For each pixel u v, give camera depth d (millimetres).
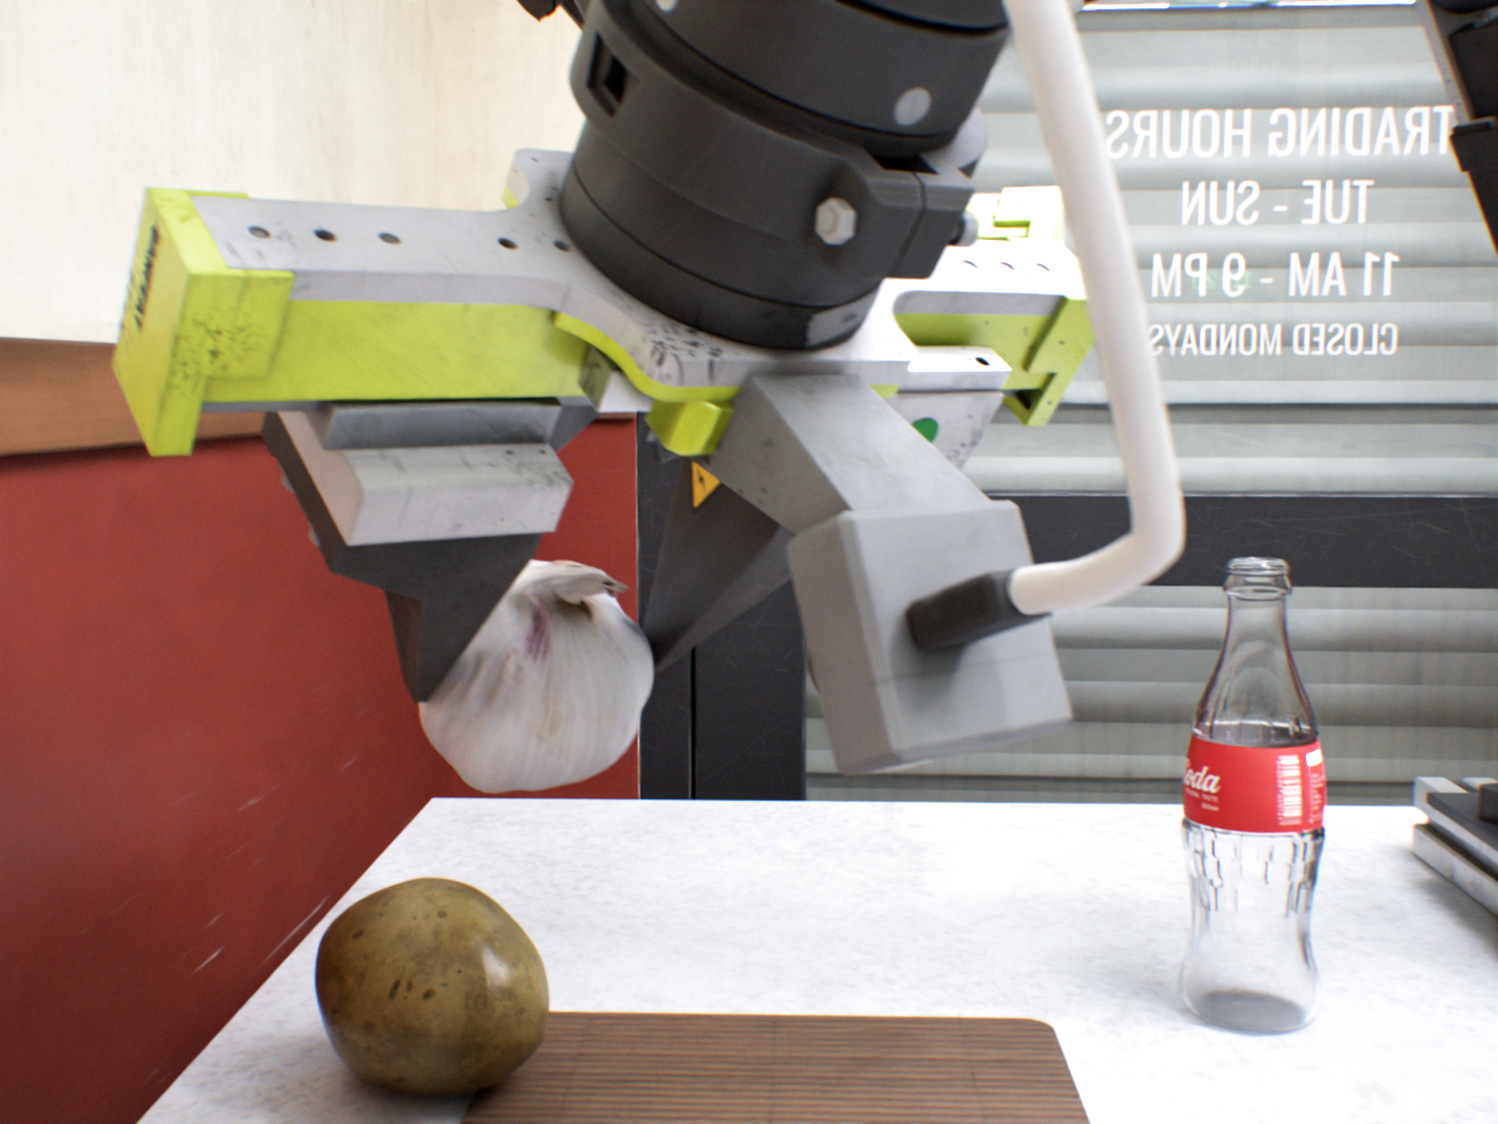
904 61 241
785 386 267
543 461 282
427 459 271
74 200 706
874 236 247
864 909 784
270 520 938
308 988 682
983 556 253
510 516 280
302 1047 622
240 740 896
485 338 265
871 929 755
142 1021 777
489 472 275
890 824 936
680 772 1327
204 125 842
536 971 564
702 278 262
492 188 1291
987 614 227
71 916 708
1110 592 215
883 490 252
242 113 892
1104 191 182
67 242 700
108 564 740
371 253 249
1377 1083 588
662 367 260
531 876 838
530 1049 562
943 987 683
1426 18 644
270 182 934
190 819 831
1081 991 678
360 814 1107
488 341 266
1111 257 185
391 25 1165
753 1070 594
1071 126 179
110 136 739
